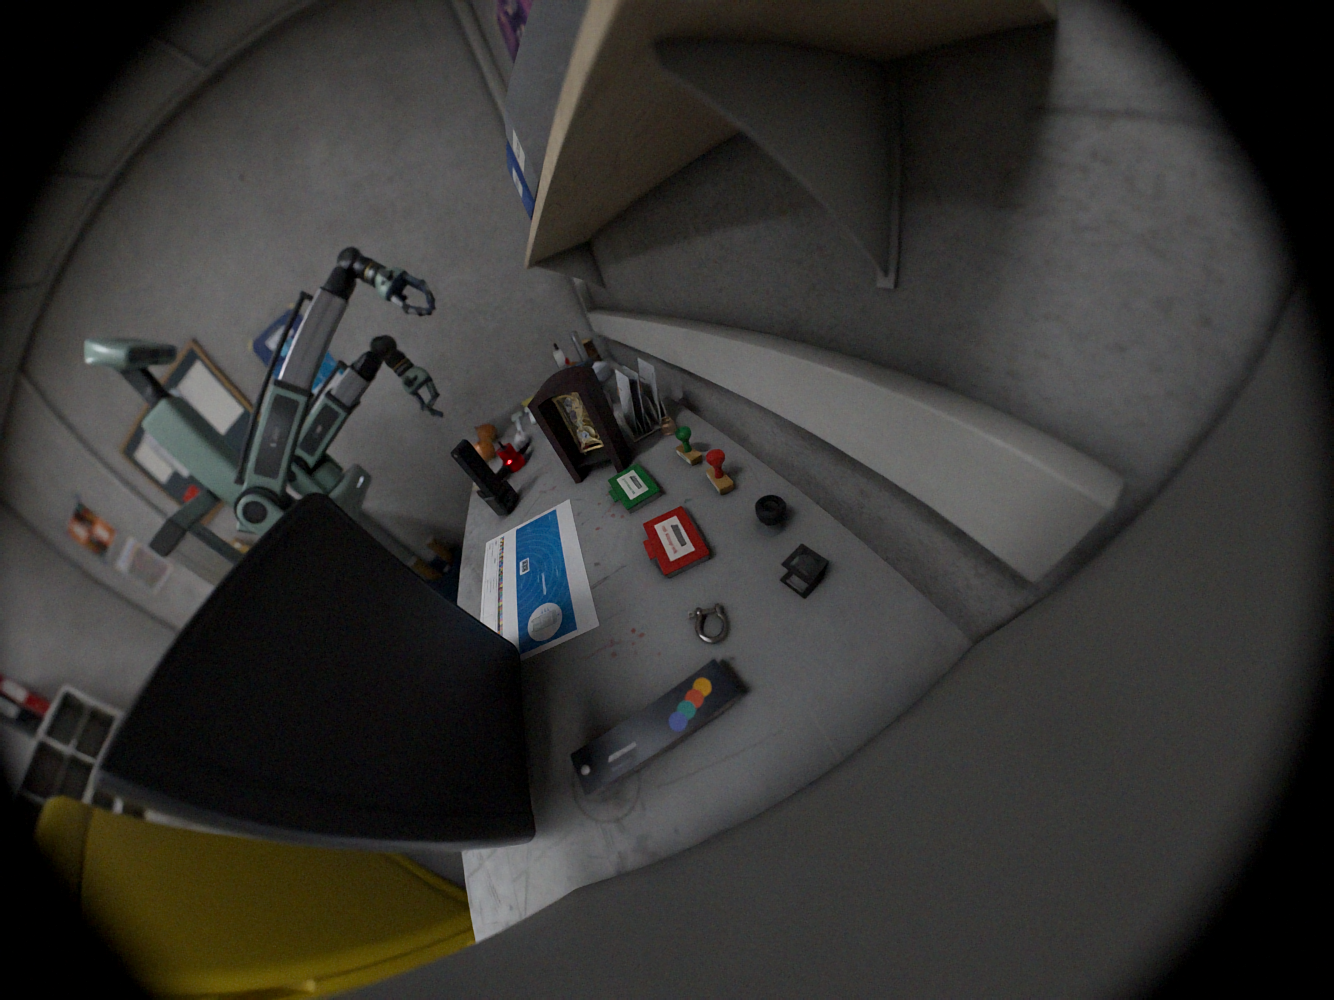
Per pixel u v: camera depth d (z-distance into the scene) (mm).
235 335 638
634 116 144
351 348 922
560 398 560
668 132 188
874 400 252
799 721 262
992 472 171
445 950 424
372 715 165
